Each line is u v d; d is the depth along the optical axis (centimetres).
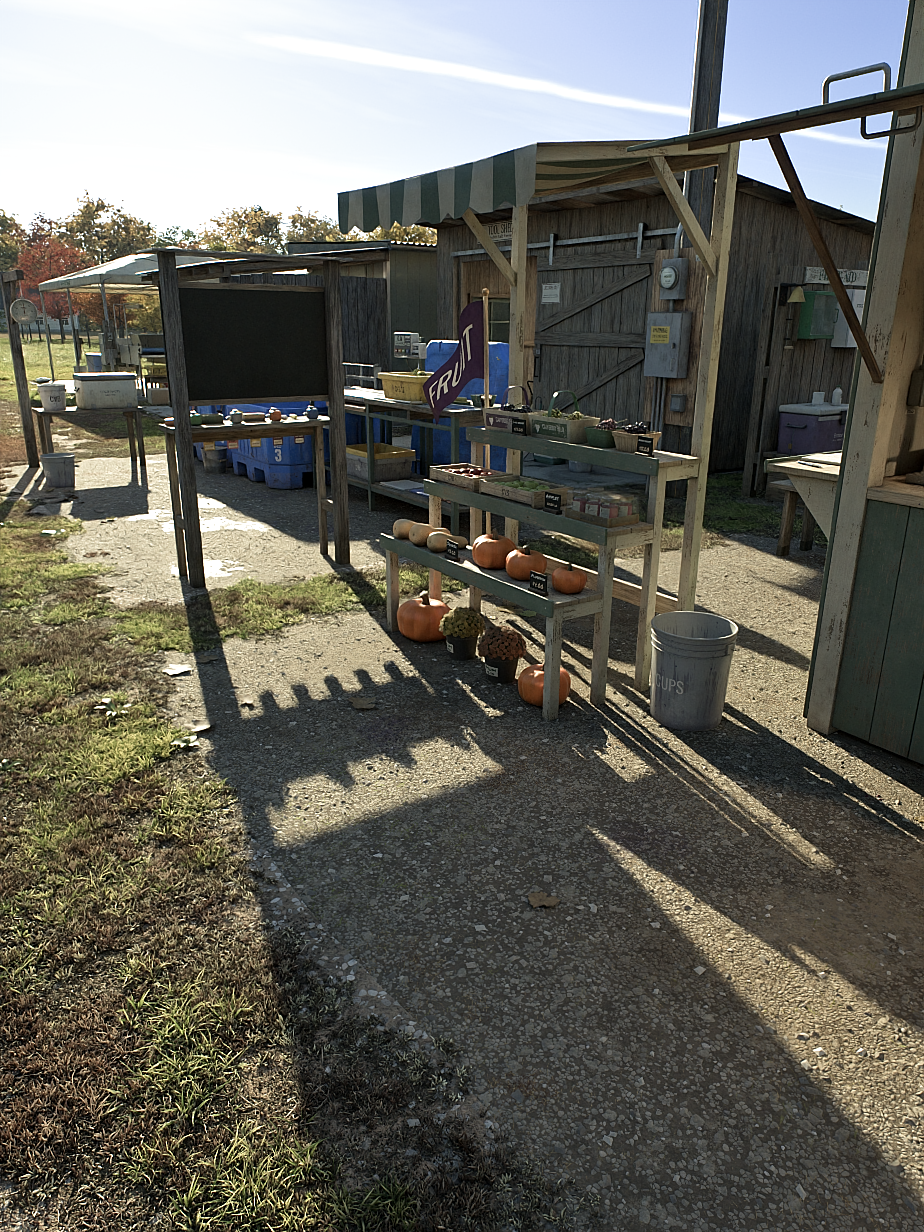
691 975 193.4
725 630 317.8
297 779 275.1
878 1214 141.5
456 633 366.0
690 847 240.9
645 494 747.1
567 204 867.9
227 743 298.2
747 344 831.8
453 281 1046.9
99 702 325.7
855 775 280.5
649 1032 177.6
